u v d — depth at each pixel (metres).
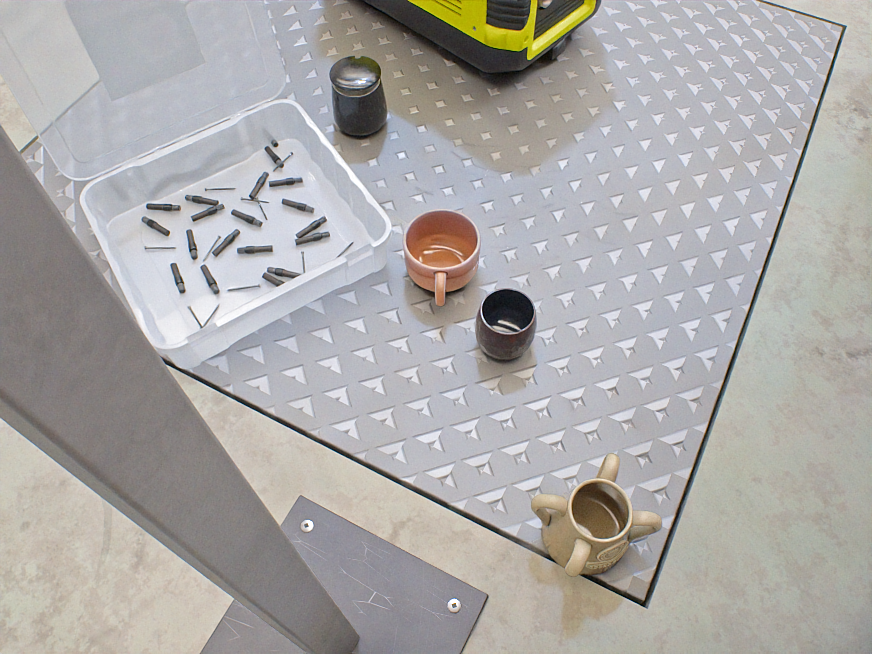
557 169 1.178
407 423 0.950
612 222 1.120
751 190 1.151
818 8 1.397
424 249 1.082
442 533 0.874
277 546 0.432
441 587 0.834
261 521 0.392
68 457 0.230
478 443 0.934
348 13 1.400
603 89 1.277
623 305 1.040
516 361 0.995
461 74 1.302
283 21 1.390
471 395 0.970
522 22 1.157
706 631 0.811
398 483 0.927
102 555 0.864
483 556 0.859
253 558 0.404
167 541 0.337
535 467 0.916
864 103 1.255
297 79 1.301
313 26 1.380
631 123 1.232
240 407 0.965
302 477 0.913
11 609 0.831
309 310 1.043
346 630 0.720
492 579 0.845
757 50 1.330
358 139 1.220
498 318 1.015
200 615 0.827
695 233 1.107
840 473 0.904
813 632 0.807
